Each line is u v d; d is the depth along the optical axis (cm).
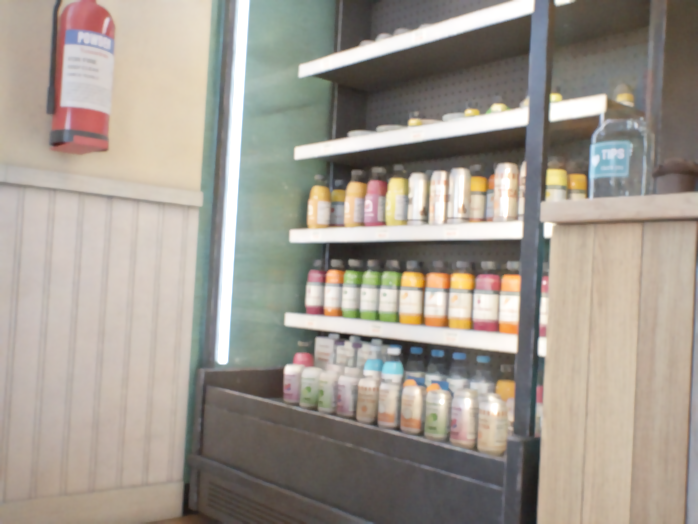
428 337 211.9
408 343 260.6
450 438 193.6
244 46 249.1
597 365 142.4
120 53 230.8
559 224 152.2
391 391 210.9
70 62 205.6
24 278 214.1
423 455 171.7
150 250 237.7
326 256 273.6
